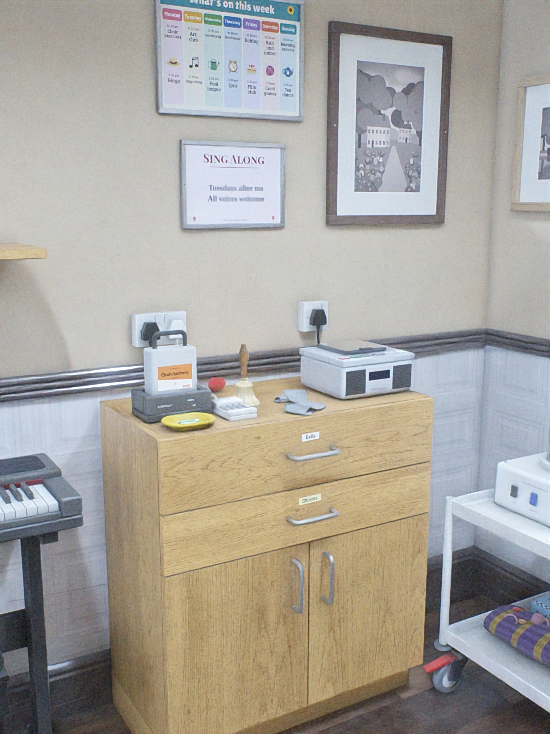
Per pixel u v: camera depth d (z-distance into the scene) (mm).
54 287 2057
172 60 2099
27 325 2040
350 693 2313
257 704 2066
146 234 2156
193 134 2173
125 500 2041
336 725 2232
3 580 2126
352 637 2192
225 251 2284
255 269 2343
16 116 1938
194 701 1965
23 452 2092
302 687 2133
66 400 2126
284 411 2042
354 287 2533
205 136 2192
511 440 2802
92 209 2071
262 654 2045
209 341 2309
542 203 2553
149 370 1940
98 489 2216
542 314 2627
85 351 2128
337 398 2178
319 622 2122
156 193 2150
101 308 2130
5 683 1709
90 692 2293
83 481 2190
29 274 2020
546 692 2107
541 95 2530
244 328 2359
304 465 2007
